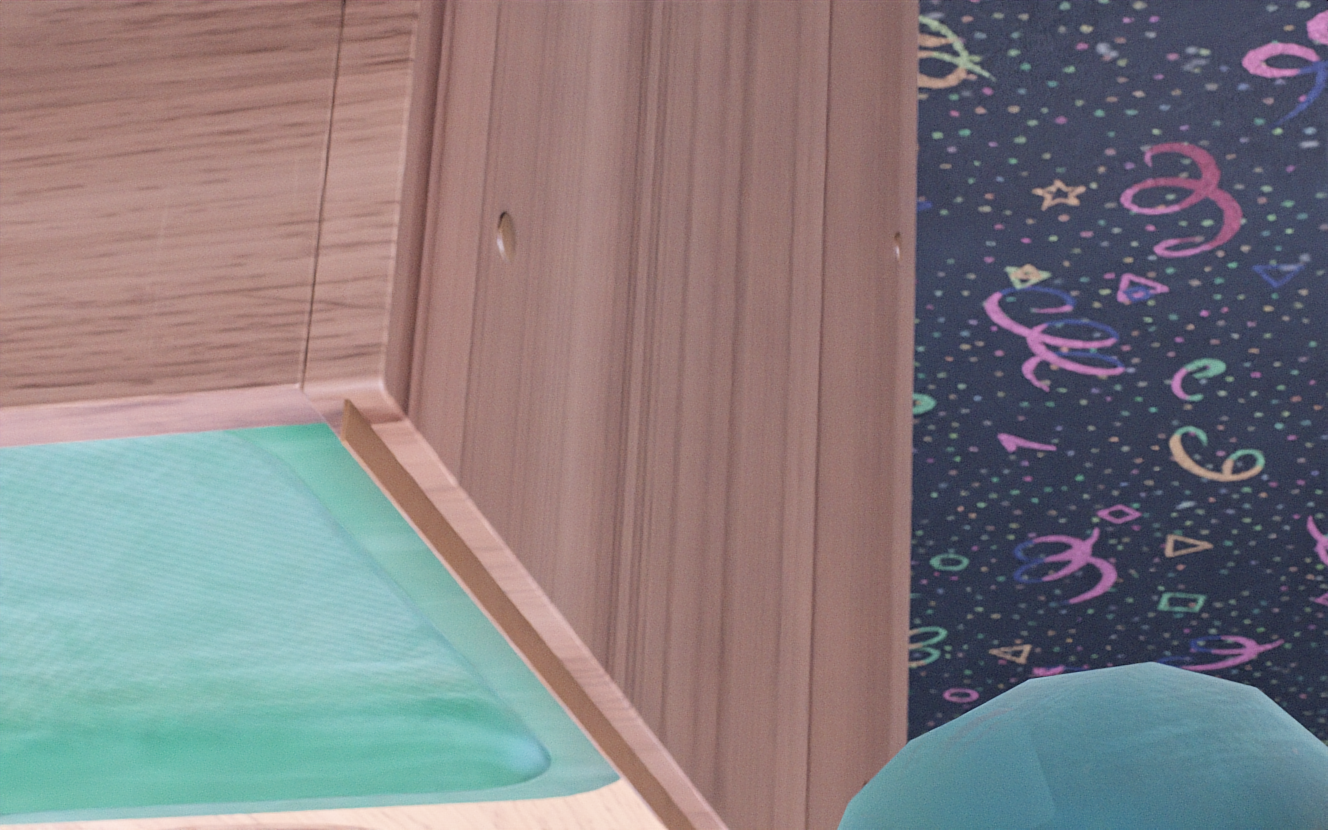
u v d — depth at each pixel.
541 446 0.799
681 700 0.911
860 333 1.196
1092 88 2.593
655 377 0.909
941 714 3.904
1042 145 2.678
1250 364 3.021
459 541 0.760
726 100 1.017
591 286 0.853
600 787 1.031
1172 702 0.107
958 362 3.047
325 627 0.962
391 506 0.837
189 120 0.736
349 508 0.839
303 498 0.873
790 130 1.104
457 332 0.742
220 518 0.891
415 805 1.057
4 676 1.014
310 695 1.015
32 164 0.743
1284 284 2.875
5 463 0.865
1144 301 2.918
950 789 0.105
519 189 0.797
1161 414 3.127
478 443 0.751
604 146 0.875
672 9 0.958
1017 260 2.860
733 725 0.967
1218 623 3.601
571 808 1.133
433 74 0.739
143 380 0.708
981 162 2.708
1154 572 3.479
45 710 1.040
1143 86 2.586
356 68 0.729
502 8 0.794
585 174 0.855
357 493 0.830
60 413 0.715
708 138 0.990
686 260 0.953
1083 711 0.107
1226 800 0.104
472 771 1.038
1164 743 0.105
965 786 0.105
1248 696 0.109
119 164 0.736
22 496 0.884
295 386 0.697
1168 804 0.103
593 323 0.852
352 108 0.725
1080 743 0.105
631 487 0.876
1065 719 0.107
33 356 0.719
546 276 0.814
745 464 1.006
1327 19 2.484
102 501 0.885
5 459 0.862
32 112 0.749
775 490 1.043
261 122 0.730
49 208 0.736
